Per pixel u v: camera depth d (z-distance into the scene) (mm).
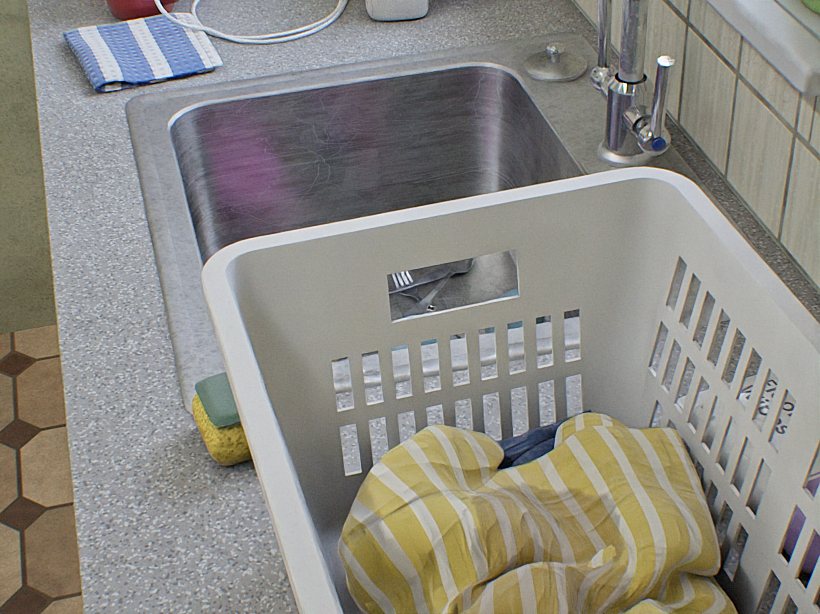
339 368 1117
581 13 1626
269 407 764
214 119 1492
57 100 1499
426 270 1572
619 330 985
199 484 1020
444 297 1530
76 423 1078
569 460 908
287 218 1577
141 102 1484
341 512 985
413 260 919
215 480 1023
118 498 1011
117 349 1150
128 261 1252
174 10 1670
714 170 1341
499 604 802
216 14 1657
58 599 2129
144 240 1278
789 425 815
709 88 1322
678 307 933
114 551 969
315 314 916
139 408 1090
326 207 1582
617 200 942
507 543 834
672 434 923
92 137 1433
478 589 829
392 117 1543
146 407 1091
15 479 2344
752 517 860
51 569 2178
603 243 953
